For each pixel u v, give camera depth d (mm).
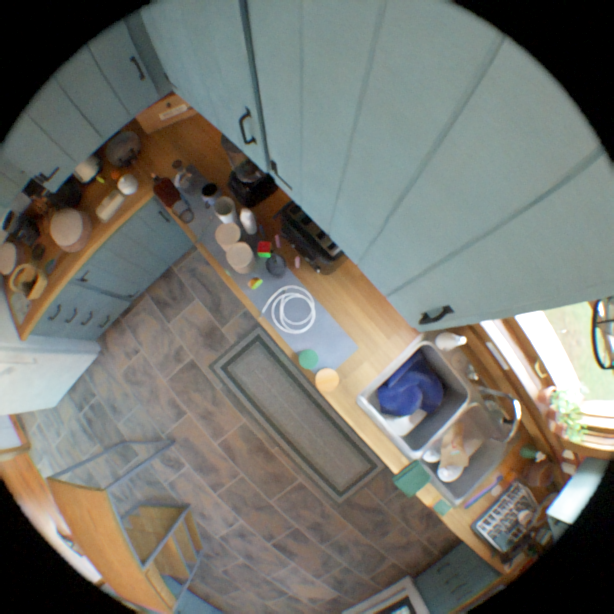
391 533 1898
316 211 725
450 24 130
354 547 1882
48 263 1226
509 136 189
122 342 2084
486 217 290
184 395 2040
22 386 1303
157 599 914
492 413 1146
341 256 1059
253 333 2094
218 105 673
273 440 1996
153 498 1920
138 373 2055
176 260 2170
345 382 1169
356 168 442
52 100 489
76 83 523
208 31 381
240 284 1216
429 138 275
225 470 1969
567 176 162
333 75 304
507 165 215
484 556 1031
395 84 248
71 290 1356
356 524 1914
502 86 152
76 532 962
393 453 1130
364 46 228
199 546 1810
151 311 2118
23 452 1812
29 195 936
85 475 1922
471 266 377
